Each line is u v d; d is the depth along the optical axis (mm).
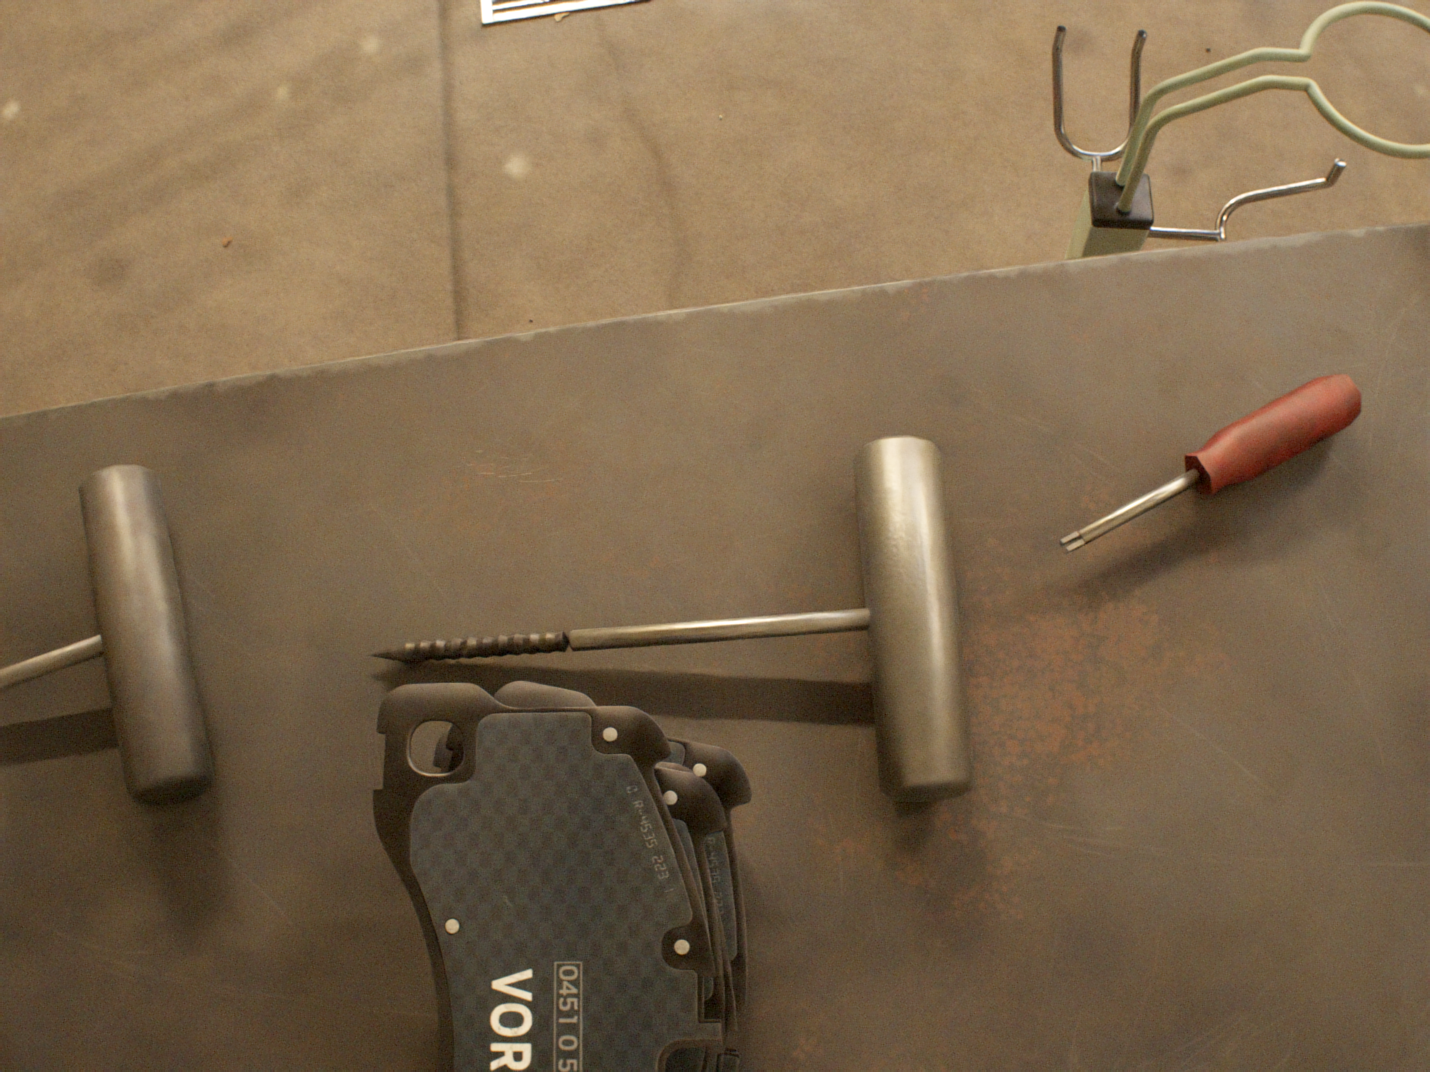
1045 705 440
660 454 477
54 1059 415
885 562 434
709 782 419
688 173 1565
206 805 443
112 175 1614
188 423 492
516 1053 365
